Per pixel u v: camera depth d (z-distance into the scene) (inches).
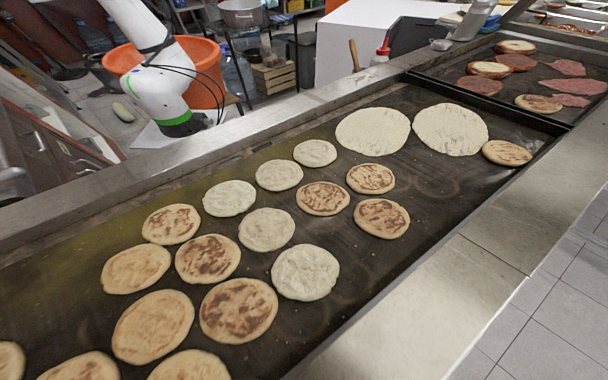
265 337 10.76
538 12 30.10
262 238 13.36
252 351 10.44
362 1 54.48
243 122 19.04
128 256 12.71
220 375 9.58
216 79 47.38
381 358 9.26
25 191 16.96
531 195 14.07
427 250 13.28
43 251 13.56
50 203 14.18
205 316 10.83
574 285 41.90
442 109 21.52
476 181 16.41
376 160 17.85
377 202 14.72
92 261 13.14
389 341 9.61
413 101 22.86
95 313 11.48
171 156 16.63
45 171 24.88
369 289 12.01
